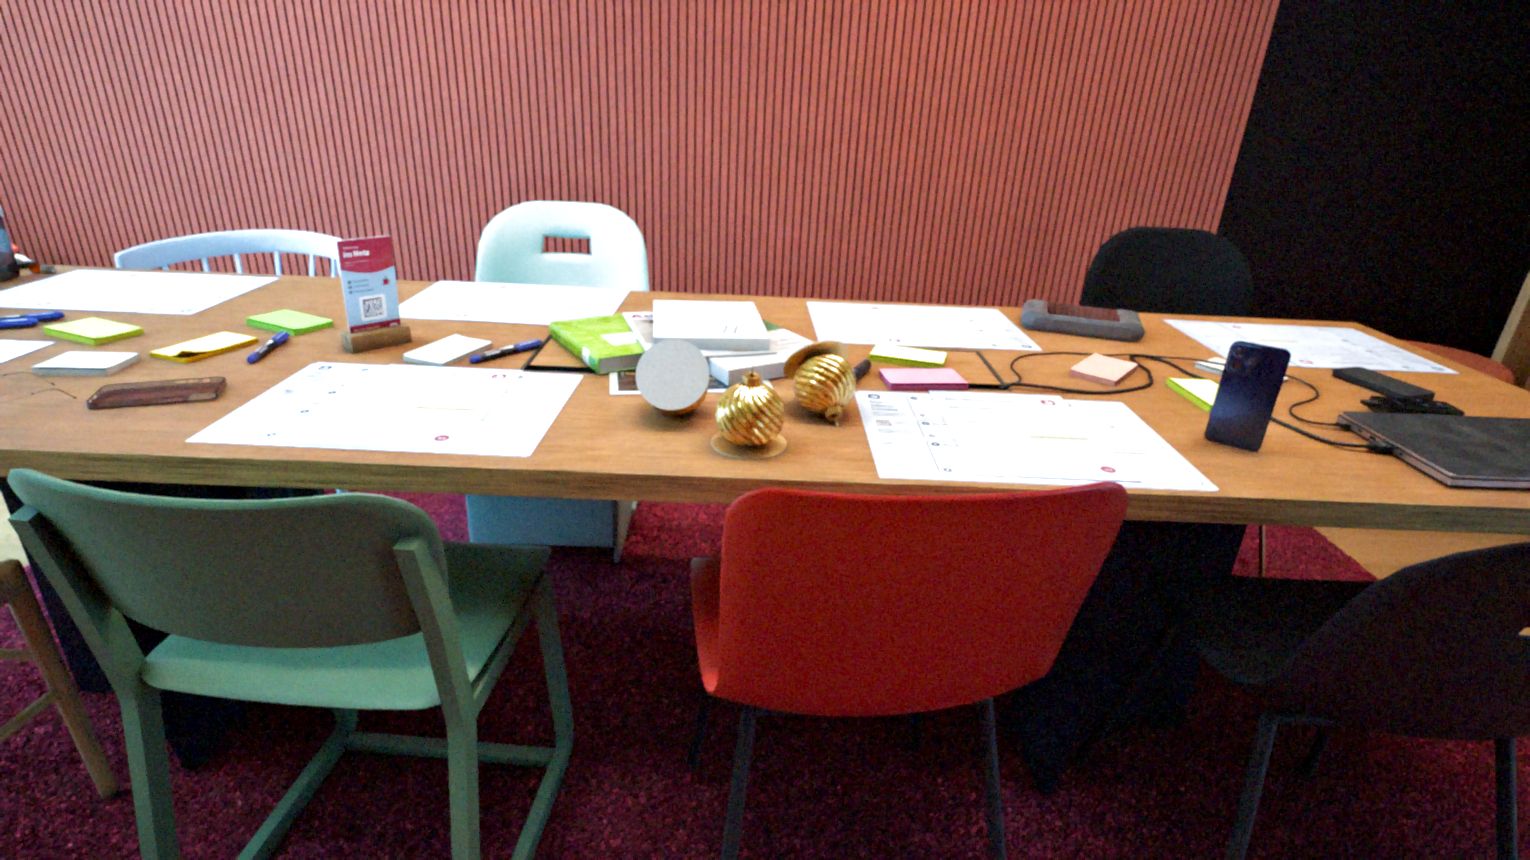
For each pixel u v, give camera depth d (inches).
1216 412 43.71
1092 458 41.23
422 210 105.32
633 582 78.87
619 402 45.52
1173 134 101.91
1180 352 59.99
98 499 30.15
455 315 59.79
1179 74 99.04
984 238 107.17
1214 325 67.73
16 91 99.28
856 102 100.18
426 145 102.01
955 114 101.06
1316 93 100.03
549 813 53.92
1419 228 106.93
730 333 51.78
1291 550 90.59
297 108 100.15
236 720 59.78
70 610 35.62
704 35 97.26
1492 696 35.05
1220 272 80.79
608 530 80.41
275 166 102.97
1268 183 104.46
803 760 59.11
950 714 64.08
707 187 104.30
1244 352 41.91
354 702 37.96
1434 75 99.25
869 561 30.83
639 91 99.54
